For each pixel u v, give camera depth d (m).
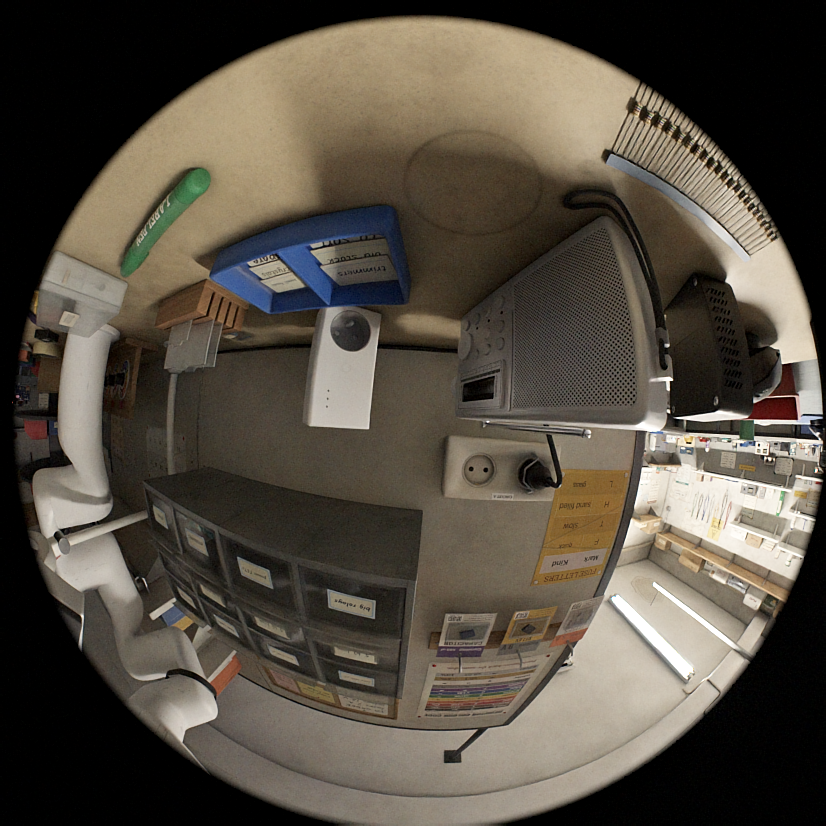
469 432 0.315
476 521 0.316
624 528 0.299
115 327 0.120
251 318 0.209
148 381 0.356
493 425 0.185
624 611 1.282
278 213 0.075
